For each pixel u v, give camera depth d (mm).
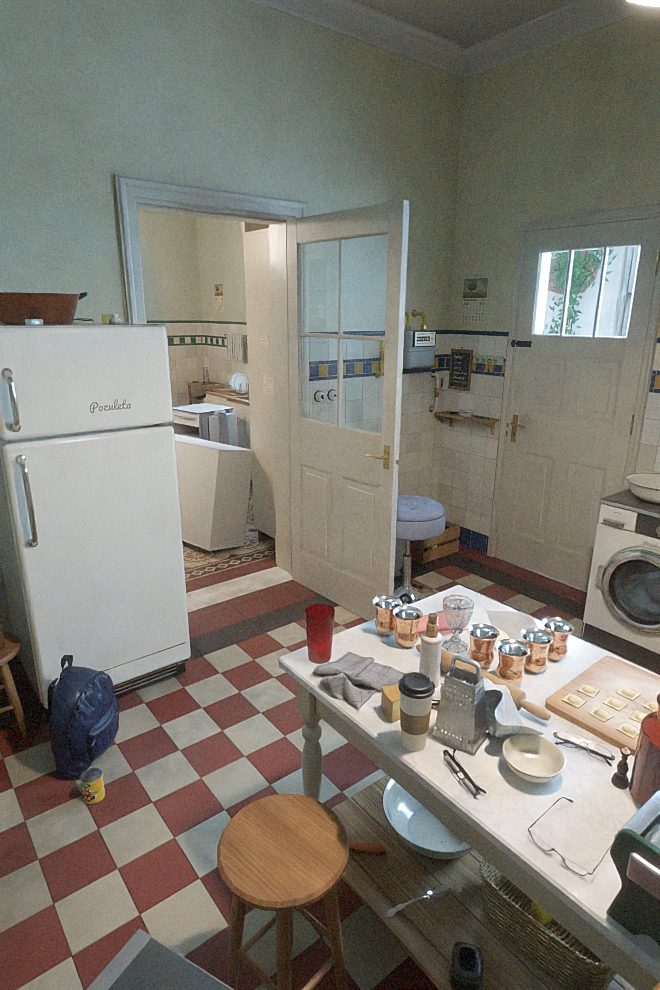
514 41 3635
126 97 2777
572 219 3577
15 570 2489
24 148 2581
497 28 3549
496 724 1342
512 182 3855
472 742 1343
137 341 2411
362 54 3484
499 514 4420
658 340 3313
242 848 1422
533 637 1680
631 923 958
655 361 3354
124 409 2445
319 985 1641
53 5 2524
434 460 4737
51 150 2644
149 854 2032
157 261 7074
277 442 4023
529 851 1109
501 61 3755
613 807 1209
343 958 1562
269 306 4062
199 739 2578
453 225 4262
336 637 1831
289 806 1544
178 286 7301
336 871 1366
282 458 4009
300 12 3184
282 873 1360
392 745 1377
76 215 2766
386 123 3702
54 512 2370
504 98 3794
